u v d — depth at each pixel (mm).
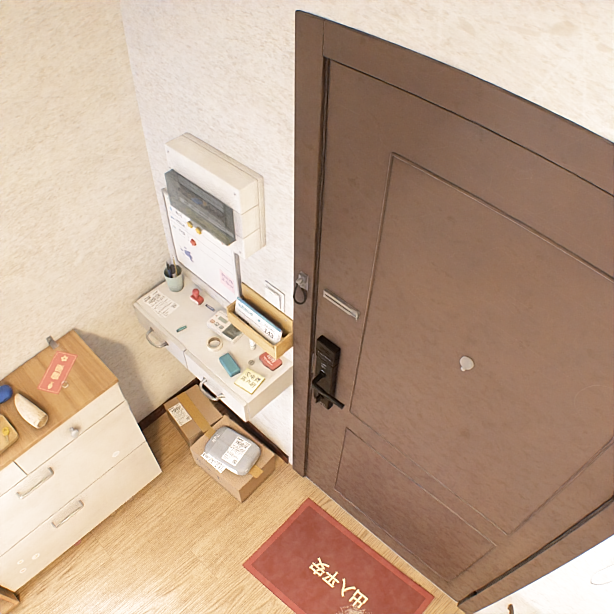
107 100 1548
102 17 1366
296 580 2256
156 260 2133
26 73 1300
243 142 1359
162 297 2102
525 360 1080
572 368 993
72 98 1454
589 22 613
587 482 1134
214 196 1450
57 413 1738
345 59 950
